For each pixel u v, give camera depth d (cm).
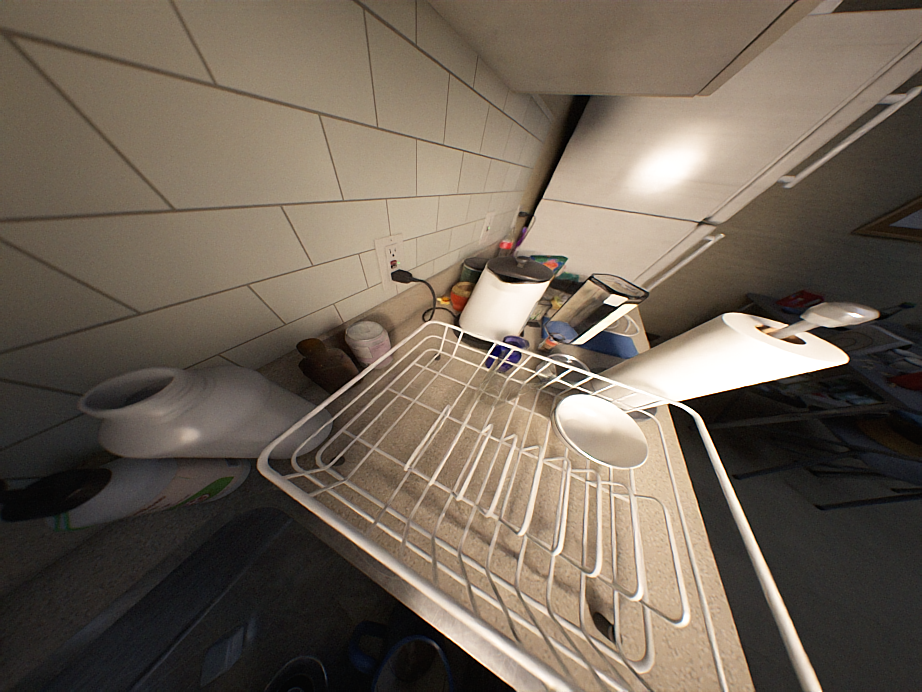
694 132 59.2
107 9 9.3
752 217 112.5
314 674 23.0
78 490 12.6
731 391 152.8
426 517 22.8
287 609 26.1
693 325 167.6
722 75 24.8
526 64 27.6
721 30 18.1
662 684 16.5
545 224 92.9
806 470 111.6
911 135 80.5
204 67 11.9
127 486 14.5
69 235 11.4
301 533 31.3
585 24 19.4
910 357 82.3
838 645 67.1
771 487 103.1
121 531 19.9
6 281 10.7
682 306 160.4
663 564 21.8
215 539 20.9
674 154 63.6
